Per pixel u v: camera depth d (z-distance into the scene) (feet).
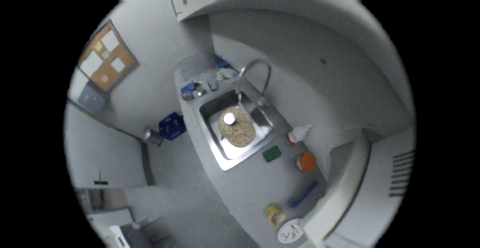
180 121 4.732
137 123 3.312
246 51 1.739
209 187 3.996
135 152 3.386
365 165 0.368
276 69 1.416
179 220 3.125
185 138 4.934
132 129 3.253
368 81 0.296
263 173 1.575
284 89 1.548
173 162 4.399
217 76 2.506
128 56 1.107
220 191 1.457
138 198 3.211
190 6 0.393
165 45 1.818
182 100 2.227
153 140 4.130
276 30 0.851
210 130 2.139
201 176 4.190
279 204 1.337
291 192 1.411
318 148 1.418
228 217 3.413
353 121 0.640
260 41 1.241
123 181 1.846
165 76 2.811
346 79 0.526
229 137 2.288
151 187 3.698
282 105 1.849
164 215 3.107
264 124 2.186
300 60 0.924
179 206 3.477
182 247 2.286
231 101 2.647
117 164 1.888
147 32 1.015
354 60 0.328
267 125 2.087
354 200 0.250
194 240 2.666
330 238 0.168
